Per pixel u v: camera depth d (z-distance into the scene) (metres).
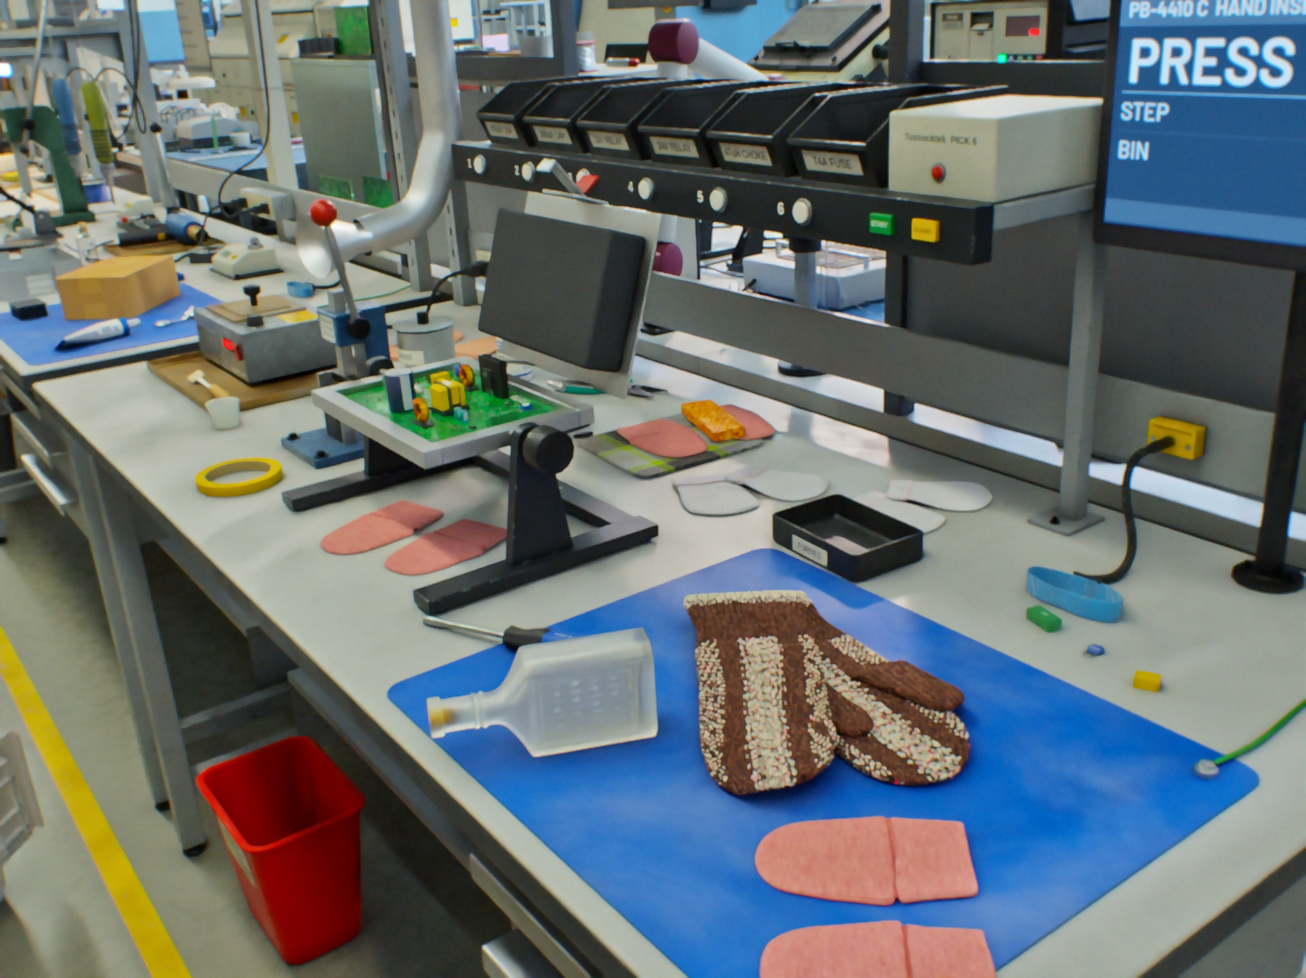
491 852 0.846
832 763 0.886
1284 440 1.060
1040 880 0.761
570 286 1.271
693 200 1.300
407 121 2.324
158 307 2.427
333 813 2.086
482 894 2.135
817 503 1.271
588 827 0.833
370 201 2.930
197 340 2.175
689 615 1.072
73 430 1.757
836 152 1.161
